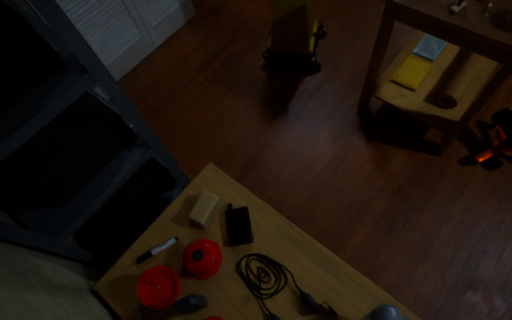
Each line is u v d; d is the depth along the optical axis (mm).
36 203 1017
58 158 912
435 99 1808
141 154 1057
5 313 605
